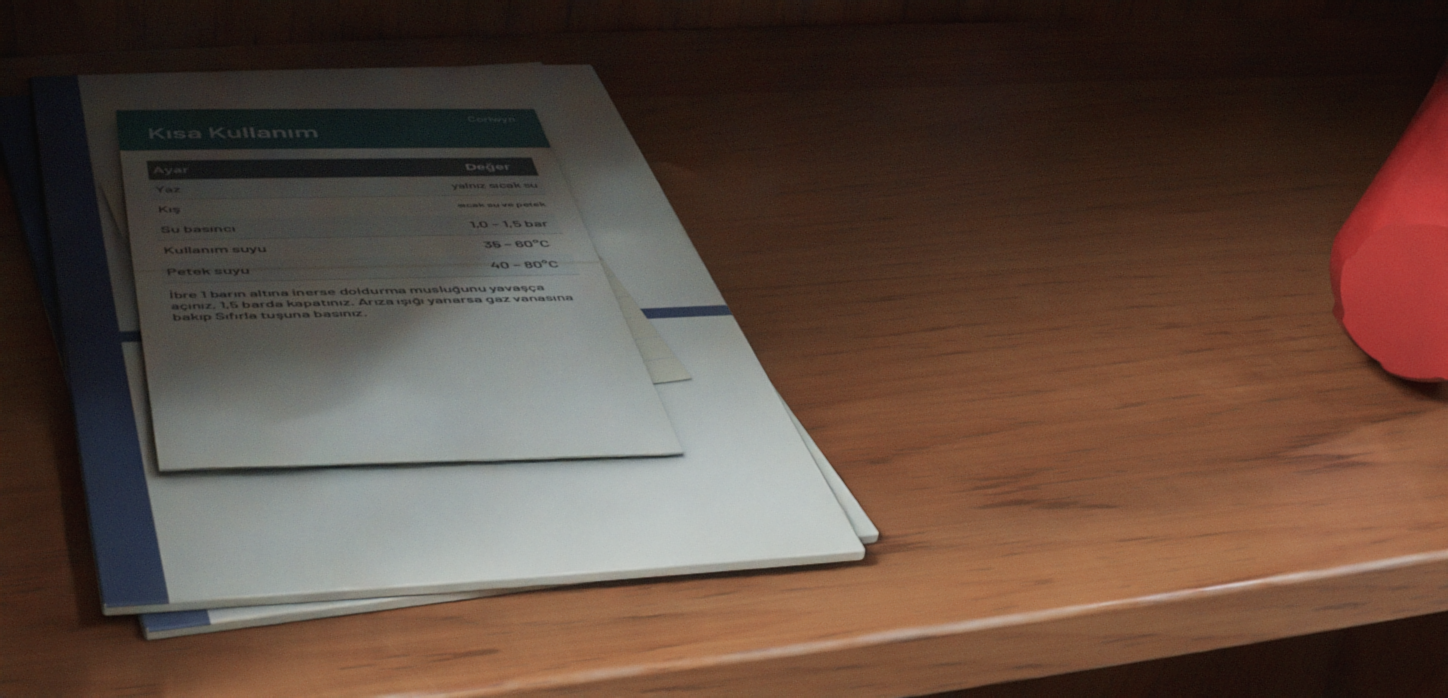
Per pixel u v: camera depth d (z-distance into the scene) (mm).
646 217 570
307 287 519
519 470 477
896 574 475
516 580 449
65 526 449
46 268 519
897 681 467
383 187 560
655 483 480
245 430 470
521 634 443
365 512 458
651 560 458
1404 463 537
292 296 515
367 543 450
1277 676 939
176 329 498
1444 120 580
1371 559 503
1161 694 918
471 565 449
